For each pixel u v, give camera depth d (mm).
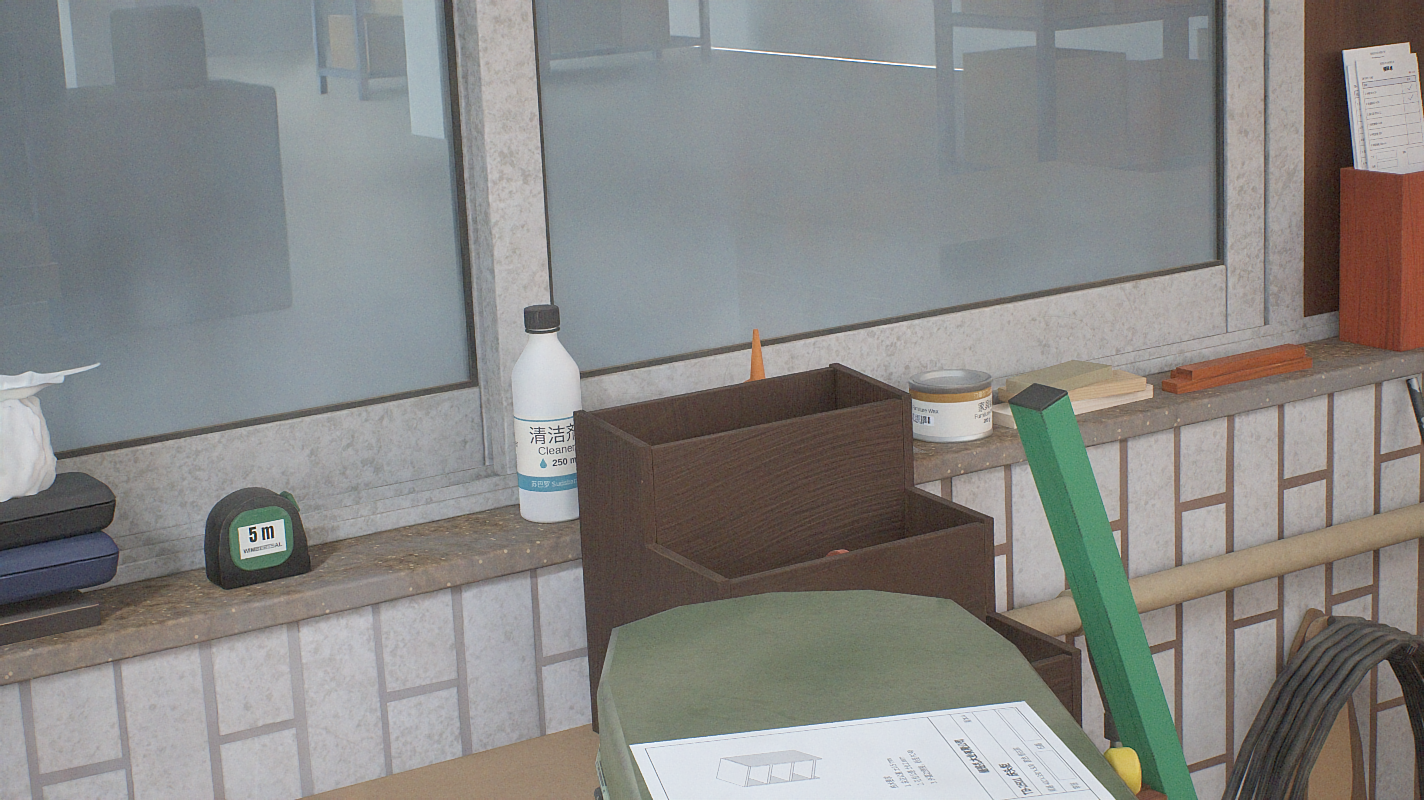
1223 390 2324
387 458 2026
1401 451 2467
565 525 1977
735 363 2149
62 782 1767
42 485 1759
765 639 1434
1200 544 2336
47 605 1774
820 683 1356
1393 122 2495
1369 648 2333
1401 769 2545
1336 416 2407
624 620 1904
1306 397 2366
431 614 1905
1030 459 1720
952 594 1895
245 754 1840
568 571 1965
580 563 1970
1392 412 2449
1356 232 2470
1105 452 2251
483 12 1963
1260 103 2430
